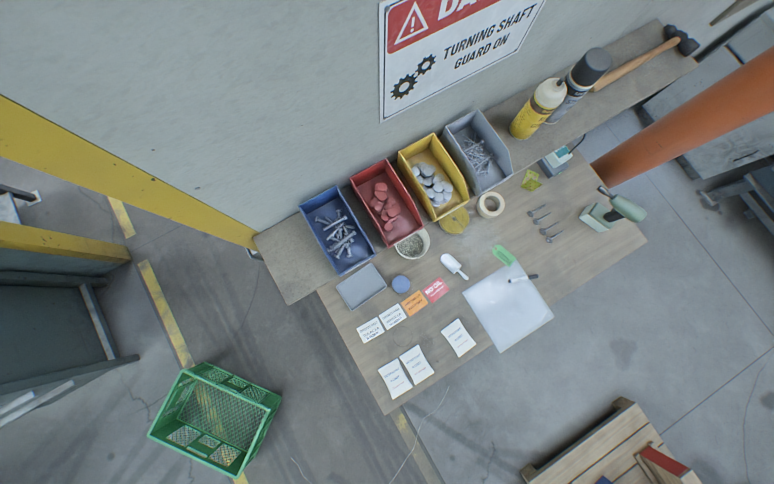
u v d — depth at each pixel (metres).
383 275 1.313
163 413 1.802
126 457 1.932
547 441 2.021
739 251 2.324
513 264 1.339
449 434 2.012
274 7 0.299
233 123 0.402
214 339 2.088
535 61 0.740
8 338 1.474
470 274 1.325
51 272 1.830
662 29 0.919
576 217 1.392
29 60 0.236
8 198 2.061
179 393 1.887
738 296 2.254
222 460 1.795
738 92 1.057
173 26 0.267
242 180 0.527
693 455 2.030
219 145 0.424
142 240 2.209
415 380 1.221
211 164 0.449
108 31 0.246
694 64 0.897
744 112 1.078
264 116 0.421
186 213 0.525
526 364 2.115
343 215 0.770
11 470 1.900
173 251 2.200
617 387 2.102
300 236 0.760
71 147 0.314
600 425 1.955
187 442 1.817
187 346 2.074
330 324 2.130
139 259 2.182
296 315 2.136
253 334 2.102
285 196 0.665
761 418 2.088
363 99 0.507
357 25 0.370
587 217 1.344
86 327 1.873
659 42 0.909
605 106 0.860
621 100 0.866
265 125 0.437
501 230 1.369
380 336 1.263
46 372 1.546
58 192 2.262
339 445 1.981
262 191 0.595
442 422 2.026
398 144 0.741
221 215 0.592
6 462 1.908
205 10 0.269
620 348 2.155
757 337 2.198
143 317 2.104
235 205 0.587
